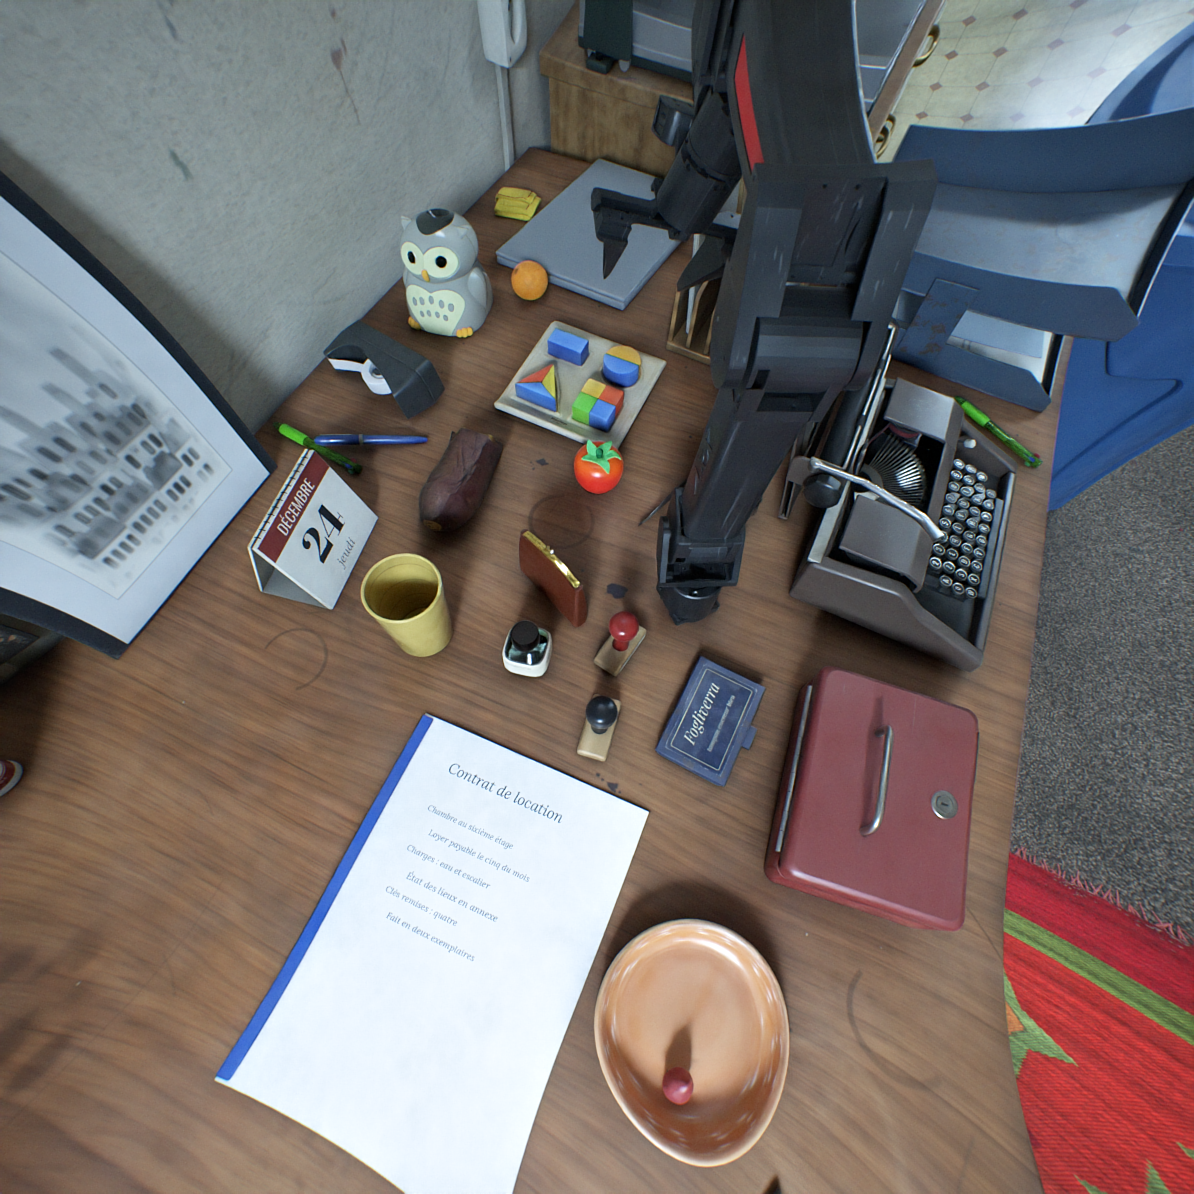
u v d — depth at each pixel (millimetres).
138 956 520
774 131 311
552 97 1105
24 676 625
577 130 1131
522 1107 477
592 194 536
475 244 795
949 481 710
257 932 527
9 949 528
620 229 544
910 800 530
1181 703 1453
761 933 543
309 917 534
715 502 498
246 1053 489
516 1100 479
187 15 603
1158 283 1085
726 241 587
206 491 674
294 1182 467
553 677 645
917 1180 481
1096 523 1687
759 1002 510
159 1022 502
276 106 668
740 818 588
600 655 641
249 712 616
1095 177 867
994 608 703
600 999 492
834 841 513
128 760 589
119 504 594
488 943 529
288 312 766
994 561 698
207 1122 480
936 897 494
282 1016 499
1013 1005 1161
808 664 663
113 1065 496
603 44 1019
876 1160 482
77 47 553
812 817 521
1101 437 1316
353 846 559
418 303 830
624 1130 476
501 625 670
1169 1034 1176
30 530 546
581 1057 495
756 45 344
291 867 552
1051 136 851
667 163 1115
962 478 732
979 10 2839
